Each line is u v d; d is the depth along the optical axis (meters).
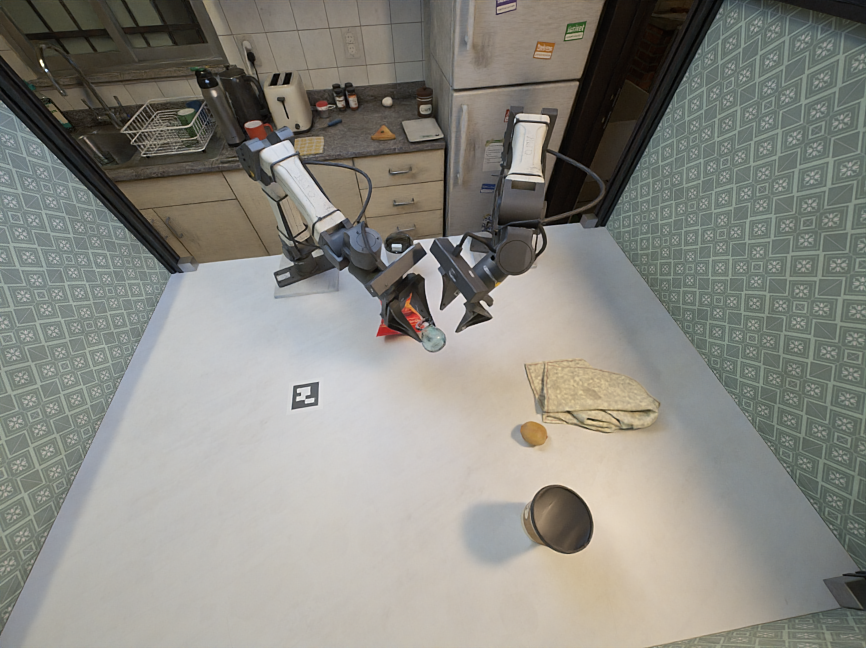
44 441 0.619
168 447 0.696
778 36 0.571
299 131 1.534
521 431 0.674
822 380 0.571
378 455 0.678
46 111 0.663
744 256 0.674
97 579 0.564
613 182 0.997
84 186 0.765
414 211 1.764
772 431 0.663
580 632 0.512
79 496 0.643
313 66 1.630
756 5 0.598
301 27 1.506
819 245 0.551
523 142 0.561
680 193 0.805
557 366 0.785
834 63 0.506
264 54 1.561
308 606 0.537
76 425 0.680
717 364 0.764
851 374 0.532
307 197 0.602
